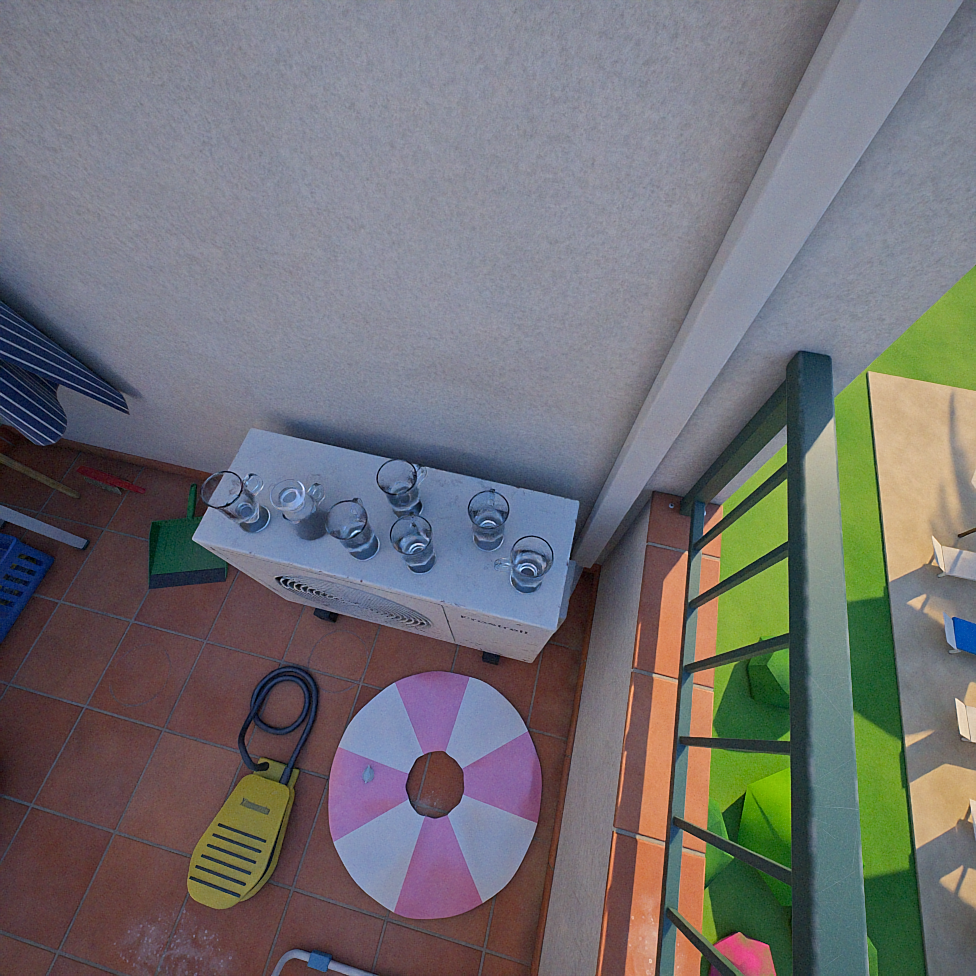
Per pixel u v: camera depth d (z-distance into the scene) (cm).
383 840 131.0
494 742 140.5
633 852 79.1
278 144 57.4
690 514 102.9
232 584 161.0
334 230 66.4
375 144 54.7
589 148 49.8
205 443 146.0
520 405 91.2
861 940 39.4
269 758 139.7
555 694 147.2
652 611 95.4
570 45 42.9
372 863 128.7
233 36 48.6
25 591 156.3
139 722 143.6
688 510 101.6
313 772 138.5
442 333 79.1
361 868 128.2
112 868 128.9
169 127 58.9
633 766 84.2
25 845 130.9
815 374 63.3
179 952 121.7
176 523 167.9
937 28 33.0
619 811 81.4
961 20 36.1
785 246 48.2
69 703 145.6
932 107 40.7
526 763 138.5
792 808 45.5
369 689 147.5
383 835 131.4
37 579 159.3
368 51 46.9
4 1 50.9
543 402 88.7
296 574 108.0
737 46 40.3
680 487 103.1
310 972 120.3
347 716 144.4
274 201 64.6
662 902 71.3
